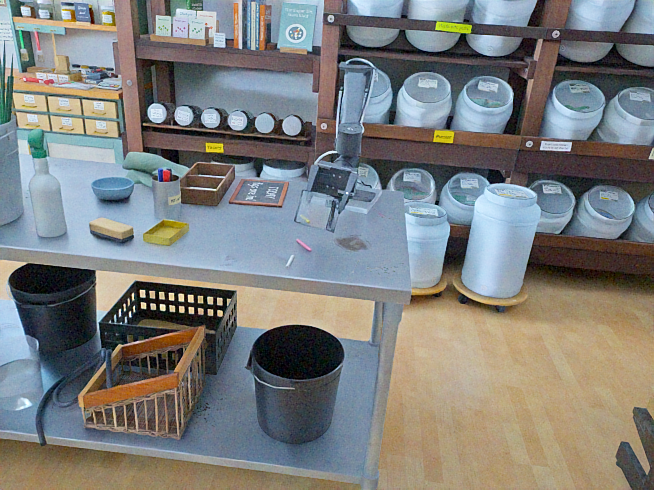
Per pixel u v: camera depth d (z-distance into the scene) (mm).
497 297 2850
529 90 2798
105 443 1572
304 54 2831
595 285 3287
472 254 2854
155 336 1823
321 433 1635
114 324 1818
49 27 3335
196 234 1434
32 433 1590
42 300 1816
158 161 1751
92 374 1836
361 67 1455
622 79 3247
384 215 1649
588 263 3109
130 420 1632
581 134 2827
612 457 2033
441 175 3603
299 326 1731
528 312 2944
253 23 2818
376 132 2911
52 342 1905
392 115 3216
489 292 2842
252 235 1452
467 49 2856
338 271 1296
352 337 2617
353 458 1576
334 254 1379
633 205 2998
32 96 3169
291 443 1605
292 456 1568
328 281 1249
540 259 3131
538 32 2630
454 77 3339
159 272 1287
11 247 1303
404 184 3314
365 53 2789
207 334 1801
